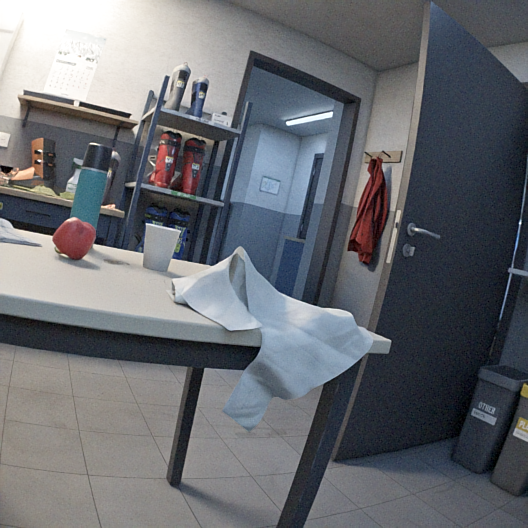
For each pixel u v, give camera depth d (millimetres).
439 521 1246
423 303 1760
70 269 683
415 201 1648
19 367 1821
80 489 1101
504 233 2004
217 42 2814
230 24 2829
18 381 1676
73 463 1230
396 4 2259
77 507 1008
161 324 522
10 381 1646
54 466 1171
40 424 1399
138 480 1256
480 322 2010
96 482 1168
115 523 994
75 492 1077
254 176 6408
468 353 2004
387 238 3079
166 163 2430
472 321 1970
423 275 1732
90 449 1355
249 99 5270
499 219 1963
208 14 2747
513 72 2157
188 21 2698
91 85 2510
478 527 1187
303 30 3020
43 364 1957
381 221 3116
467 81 1726
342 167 3408
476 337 2015
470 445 1737
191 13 2695
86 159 974
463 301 1902
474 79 1750
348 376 721
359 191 3456
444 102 1663
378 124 3352
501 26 2016
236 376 2588
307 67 3141
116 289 624
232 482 1389
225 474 1436
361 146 3457
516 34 2019
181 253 2555
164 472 1351
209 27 2769
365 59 3256
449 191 1740
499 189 1933
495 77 1835
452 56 1662
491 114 1838
